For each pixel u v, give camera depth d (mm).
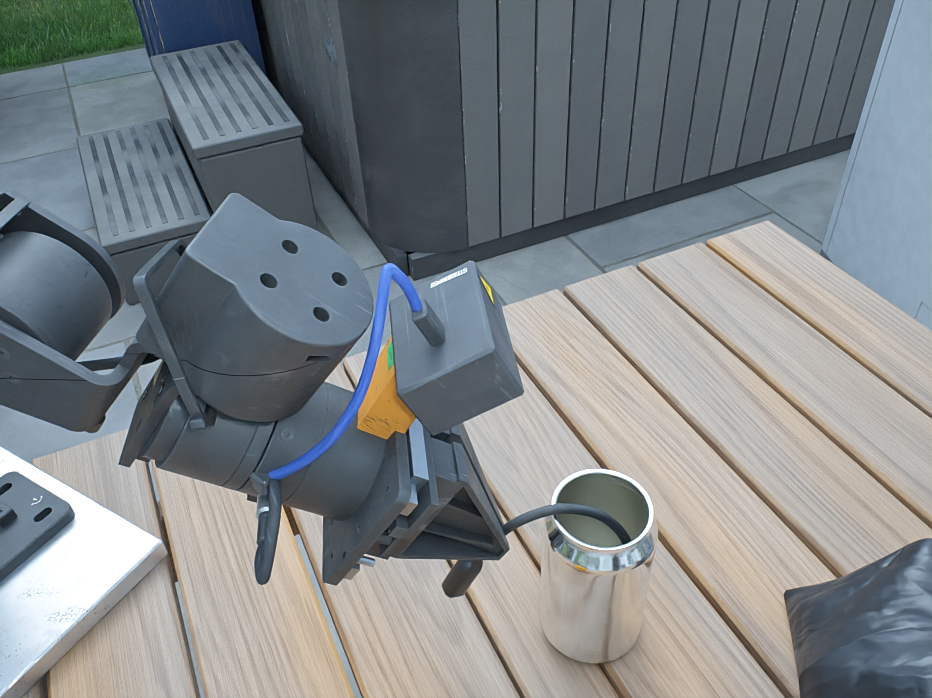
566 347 743
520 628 530
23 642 515
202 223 2016
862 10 2209
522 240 2183
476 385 333
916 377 697
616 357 730
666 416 672
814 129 2408
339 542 381
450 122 1851
